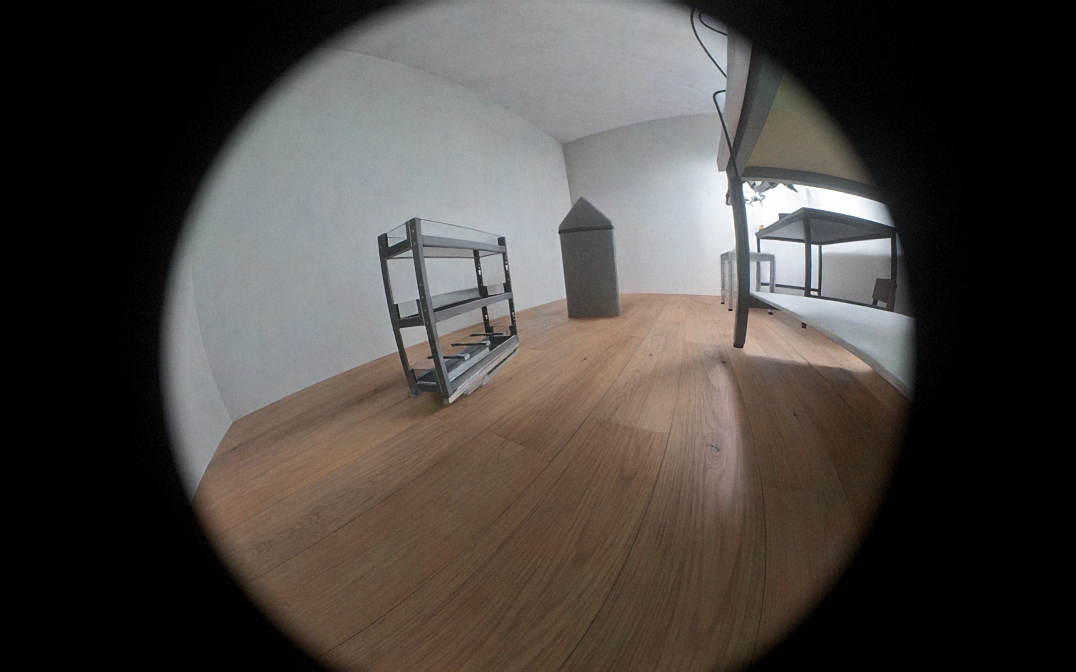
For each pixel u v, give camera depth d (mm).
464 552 235
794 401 371
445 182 1474
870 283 535
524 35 729
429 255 663
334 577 152
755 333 895
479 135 1602
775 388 447
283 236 685
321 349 984
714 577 142
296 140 519
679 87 1164
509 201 2077
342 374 1062
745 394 466
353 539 224
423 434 511
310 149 620
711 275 2336
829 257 1058
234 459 302
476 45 777
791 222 822
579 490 328
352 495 311
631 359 811
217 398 427
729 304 1430
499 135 1789
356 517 266
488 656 103
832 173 234
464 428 528
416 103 1031
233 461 292
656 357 797
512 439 475
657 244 2615
